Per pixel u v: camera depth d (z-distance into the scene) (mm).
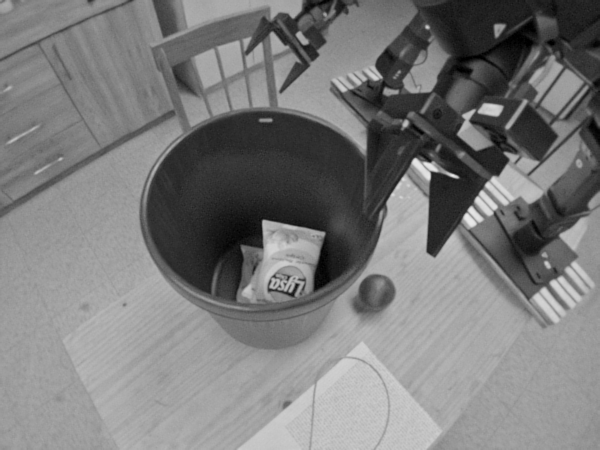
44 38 1205
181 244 505
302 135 484
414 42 726
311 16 595
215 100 2057
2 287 1415
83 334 624
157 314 649
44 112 1406
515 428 1158
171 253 441
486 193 788
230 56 1942
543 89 1979
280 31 608
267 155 535
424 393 581
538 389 1229
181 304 661
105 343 617
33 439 1108
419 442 539
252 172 566
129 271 1475
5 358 1255
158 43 860
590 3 215
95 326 633
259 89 2114
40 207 1642
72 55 1329
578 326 1357
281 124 478
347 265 529
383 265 710
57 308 1377
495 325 644
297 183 581
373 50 2364
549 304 628
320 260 710
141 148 1850
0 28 1213
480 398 1220
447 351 619
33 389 1202
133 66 1562
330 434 547
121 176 1748
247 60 2052
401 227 758
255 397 577
